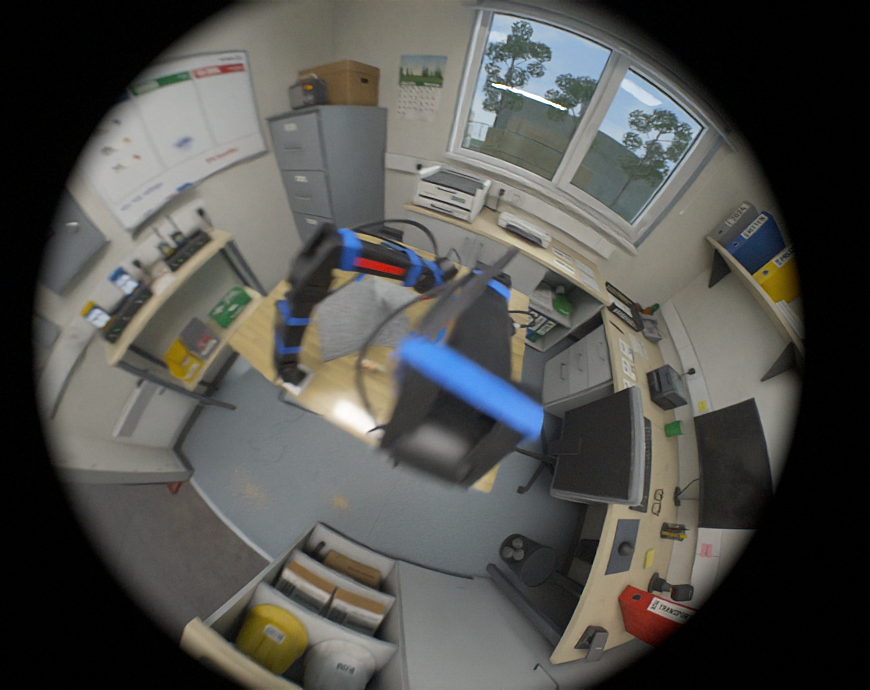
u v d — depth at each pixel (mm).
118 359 256
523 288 1089
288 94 495
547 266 888
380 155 1022
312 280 260
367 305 674
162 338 570
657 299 881
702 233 391
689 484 290
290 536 697
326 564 525
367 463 1005
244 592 169
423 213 968
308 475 910
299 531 727
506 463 1081
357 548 681
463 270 854
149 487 488
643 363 720
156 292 391
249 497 752
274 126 548
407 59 467
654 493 370
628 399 451
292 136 598
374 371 527
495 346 134
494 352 128
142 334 449
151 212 294
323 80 415
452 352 110
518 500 958
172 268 438
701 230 387
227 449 857
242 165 596
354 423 490
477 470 117
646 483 381
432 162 986
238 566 487
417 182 844
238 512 681
